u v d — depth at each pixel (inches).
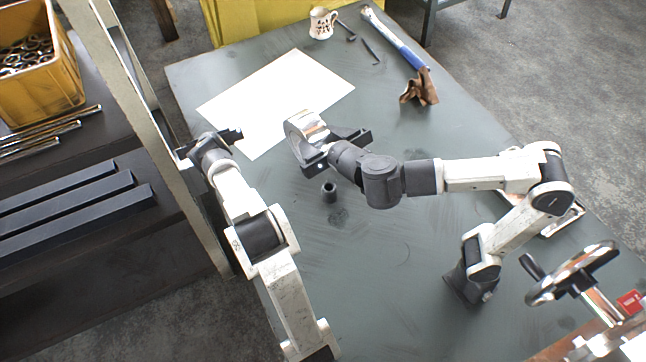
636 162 75.52
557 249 40.68
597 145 78.18
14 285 46.76
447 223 42.97
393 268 40.50
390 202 27.47
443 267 40.28
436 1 88.17
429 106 52.49
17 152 37.81
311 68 57.77
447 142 49.04
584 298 25.26
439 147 48.68
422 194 26.81
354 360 35.92
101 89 43.50
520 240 30.87
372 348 36.40
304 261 41.43
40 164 38.09
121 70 34.46
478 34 98.65
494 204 43.94
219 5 83.64
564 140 79.28
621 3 102.59
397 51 58.87
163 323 63.47
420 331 37.00
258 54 60.16
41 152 38.61
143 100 38.91
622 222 68.88
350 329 37.43
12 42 45.39
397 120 51.44
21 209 50.25
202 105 54.77
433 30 100.41
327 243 42.41
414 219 43.44
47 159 38.39
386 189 26.88
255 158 49.20
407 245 41.80
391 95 53.96
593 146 78.10
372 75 56.32
